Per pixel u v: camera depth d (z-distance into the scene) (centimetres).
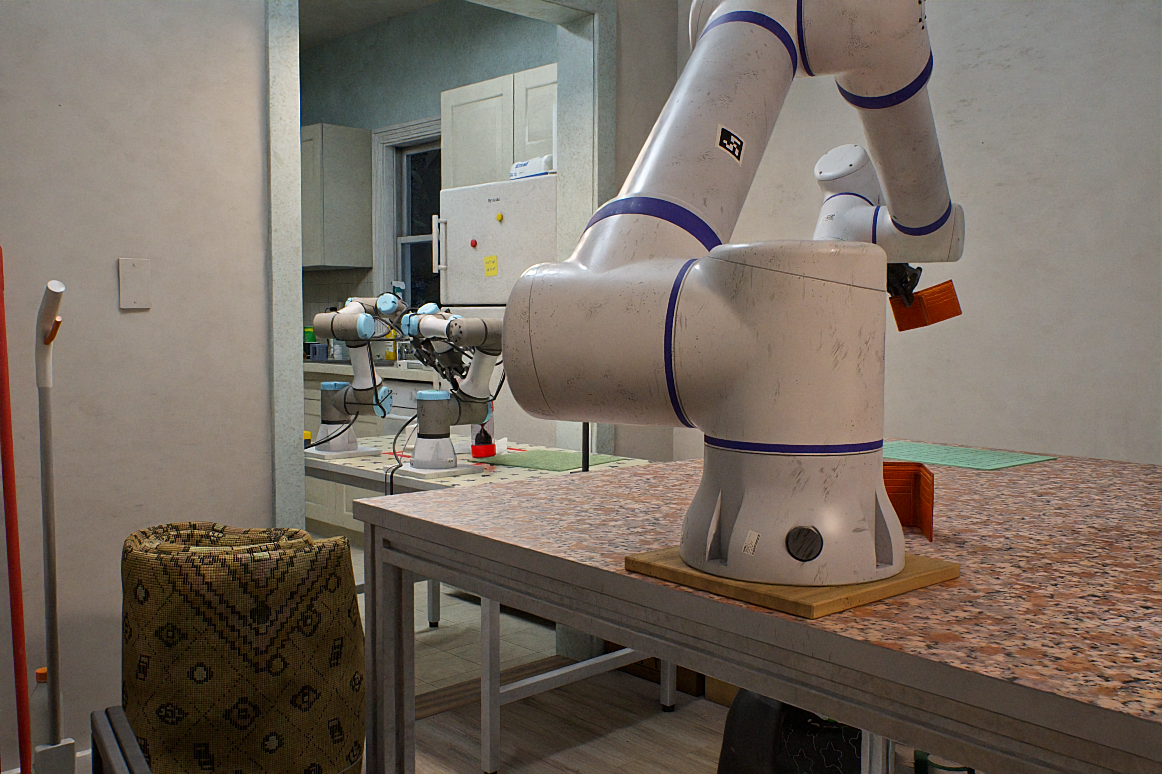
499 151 462.6
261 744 173.0
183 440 252.8
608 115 340.6
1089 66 266.0
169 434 250.5
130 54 239.9
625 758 277.6
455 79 536.6
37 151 227.7
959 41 290.4
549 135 438.9
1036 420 279.5
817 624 81.1
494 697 263.1
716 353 90.6
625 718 305.3
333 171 578.1
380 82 585.9
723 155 114.2
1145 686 67.7
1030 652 74.5
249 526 265.5
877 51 131.5
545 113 439.3
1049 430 277.1
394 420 483.1
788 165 332.8
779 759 244.9
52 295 195.8
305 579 177.1
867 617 83.0
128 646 174.7
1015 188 280.9
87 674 240.5
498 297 403.4
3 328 221.5
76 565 237.6
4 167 223.5
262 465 267.0
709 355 91.0
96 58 235.0
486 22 516.8
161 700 170.4
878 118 147.0
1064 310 273.0
